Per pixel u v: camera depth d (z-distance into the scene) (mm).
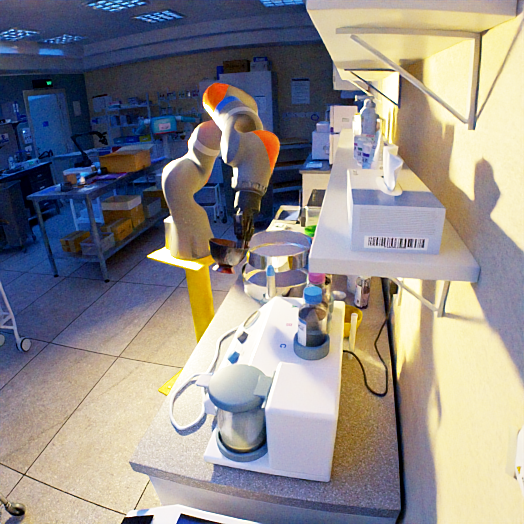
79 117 6747
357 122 1448
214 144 1392
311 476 648
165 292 3158
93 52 5706
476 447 350
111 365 2288
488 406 339
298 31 5160
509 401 293
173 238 1664
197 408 857
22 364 2271
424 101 739
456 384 453
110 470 1568
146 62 6323
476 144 424
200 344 1090
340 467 691
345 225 543
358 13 332
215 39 5464
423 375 648
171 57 6195
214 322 1194
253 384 651
